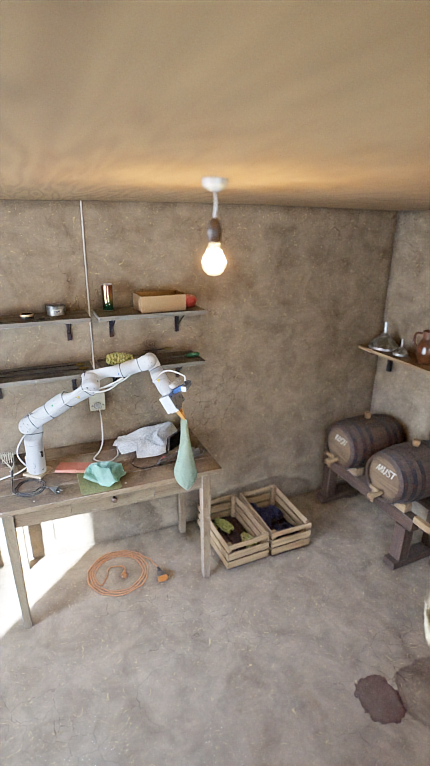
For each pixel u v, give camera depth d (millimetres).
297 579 2715
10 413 2489
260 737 1840
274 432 3279
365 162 772
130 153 716
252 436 3212
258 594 2601
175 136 571
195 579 2709
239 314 2845
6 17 228
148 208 2415
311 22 235
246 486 3349
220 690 2041
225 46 272
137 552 2918
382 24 234
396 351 2983
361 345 3225
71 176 1079
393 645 2269
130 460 2510
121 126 511
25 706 1942
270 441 3293
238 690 2042
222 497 3199
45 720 1887
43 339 2428
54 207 2233
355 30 243
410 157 697
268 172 966
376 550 2962
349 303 3159
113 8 221
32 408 2529
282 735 1848
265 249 2766
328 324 3147
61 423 2625
